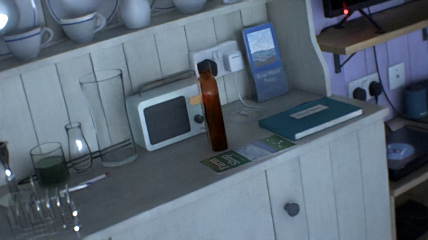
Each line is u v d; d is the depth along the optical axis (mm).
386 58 2238
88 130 1661
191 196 1347
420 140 1962
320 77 1779
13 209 1415
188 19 1549
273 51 1839
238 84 1886
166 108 1600
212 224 1406
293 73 1881
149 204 1325
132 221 1282
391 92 2286
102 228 1256
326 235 1605
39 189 1502
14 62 1401
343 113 1582
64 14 1543
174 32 1739
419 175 1835
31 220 1238
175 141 1635
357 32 1934
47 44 1512
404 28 1899
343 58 2125
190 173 1442
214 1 1710
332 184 1580
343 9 1885
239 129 1656
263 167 1435
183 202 1339
